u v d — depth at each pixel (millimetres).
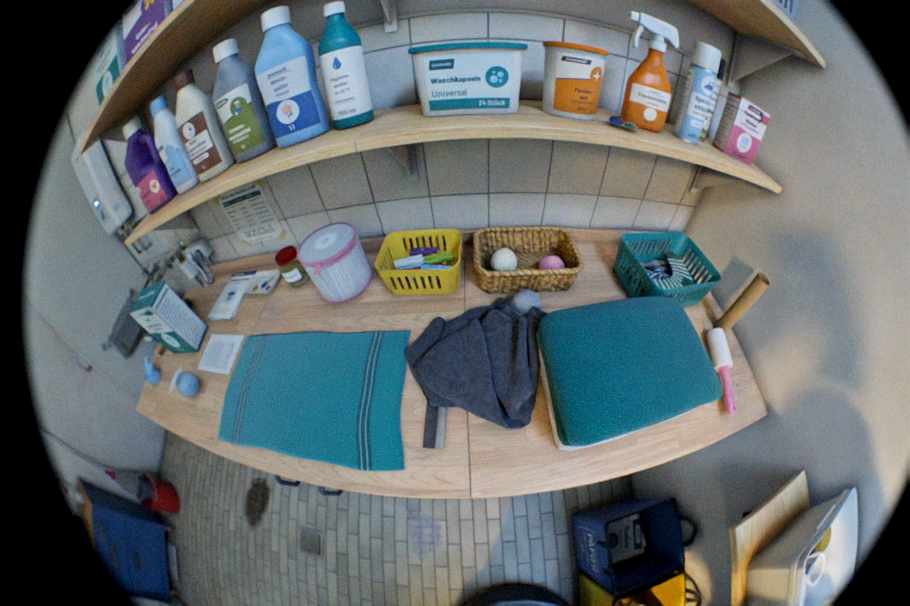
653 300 466
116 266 441
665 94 303
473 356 478
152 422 858
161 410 381
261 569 628
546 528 941
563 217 724
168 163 277
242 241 672
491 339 513
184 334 473
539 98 466
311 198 610
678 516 598
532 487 381
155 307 365
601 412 345
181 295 826
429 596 719
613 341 414
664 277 637
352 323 598
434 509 1012
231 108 262
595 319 445
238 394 457
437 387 451
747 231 477
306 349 545
